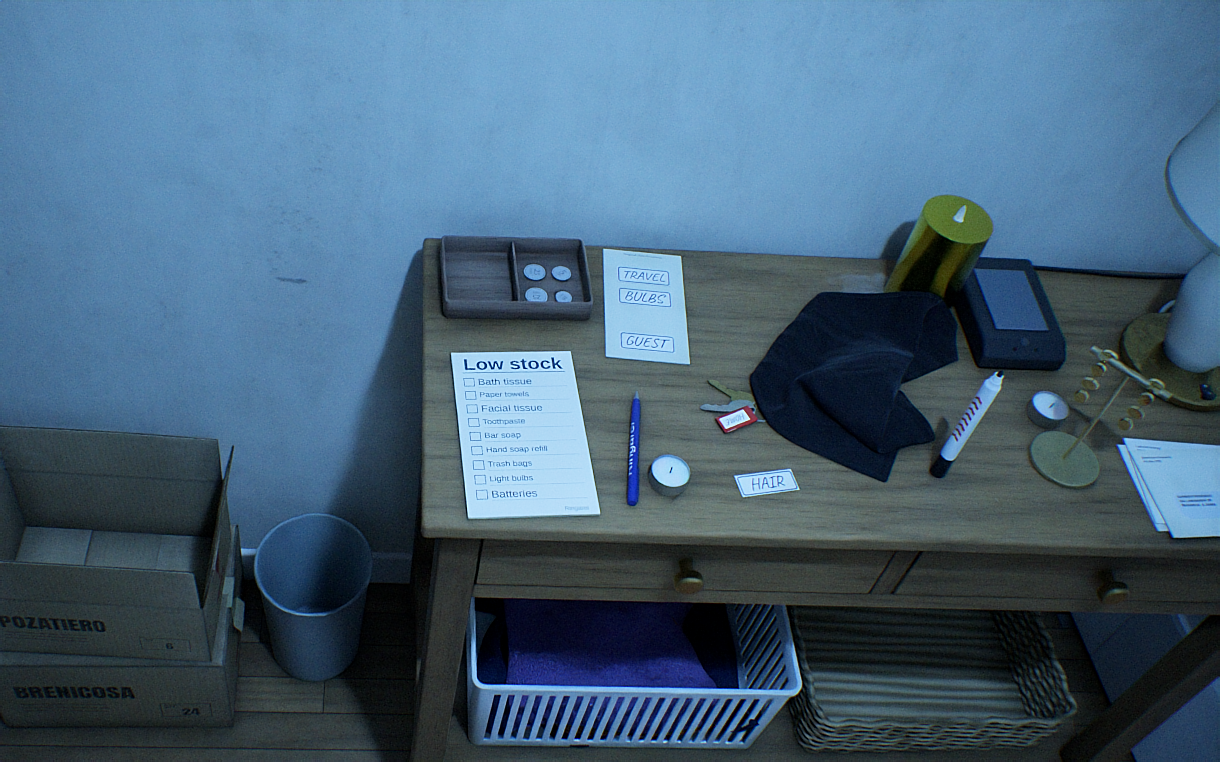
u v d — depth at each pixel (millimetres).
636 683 1738
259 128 1320
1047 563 1289
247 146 1339
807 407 1289
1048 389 1345
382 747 1857
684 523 1193
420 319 1557
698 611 1844
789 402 1278
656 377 1307
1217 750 1756
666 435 1259
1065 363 1372
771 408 1286
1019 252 1490
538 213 1423
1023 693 1797
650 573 1286
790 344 1336
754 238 1462
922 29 1244
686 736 1678
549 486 1201
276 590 1897
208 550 1804
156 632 1638
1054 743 1770
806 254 1484
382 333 1576
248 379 1639
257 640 1949
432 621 1346
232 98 1289
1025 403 1329
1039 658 1767
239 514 1884
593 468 1225
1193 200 1180
